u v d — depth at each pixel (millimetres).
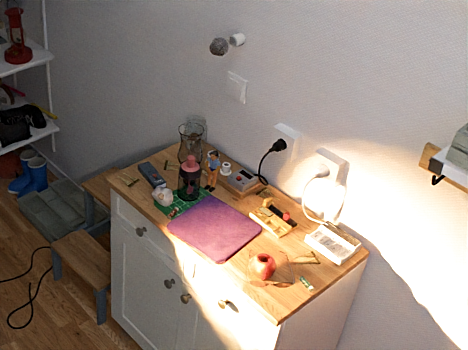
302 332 1760
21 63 2936
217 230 1884
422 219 1604
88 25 2678
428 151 1503
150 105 2503
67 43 2884
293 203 1970
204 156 2193
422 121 1509
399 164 1612
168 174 2123
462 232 1510
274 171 2035
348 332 1988
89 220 2811
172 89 2345
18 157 3456
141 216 2055
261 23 1857
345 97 1690
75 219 3105
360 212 1782
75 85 2962
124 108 2673
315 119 1810
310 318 1743
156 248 2046
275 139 1930
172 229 1902
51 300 2777
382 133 1626
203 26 2078
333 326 1910
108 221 2869
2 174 3426
